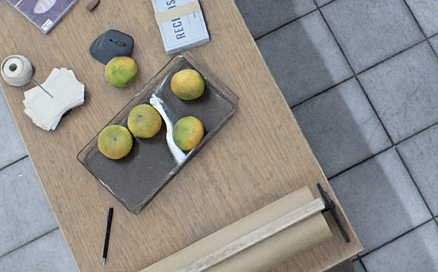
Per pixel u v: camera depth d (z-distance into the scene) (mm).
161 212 2212
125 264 2178
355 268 3123
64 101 2241
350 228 2204
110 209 2204
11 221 3159
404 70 3310
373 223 3164
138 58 2316
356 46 3333
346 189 3195
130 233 2198
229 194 2225
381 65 3314
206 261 1992
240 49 2323
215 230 2201
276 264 2063
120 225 2203
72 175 2236
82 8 2353
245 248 2004
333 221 2208
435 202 3183
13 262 3121
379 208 3178
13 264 3119
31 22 2342
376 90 3290
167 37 2300
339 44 3335
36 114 2232
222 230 2060
